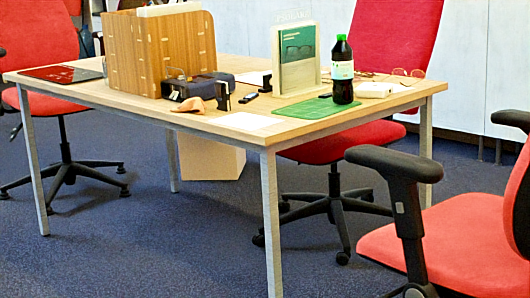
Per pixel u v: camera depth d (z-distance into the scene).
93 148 4.491
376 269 2.701
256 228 3.137
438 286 1.611
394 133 2.824
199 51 2.404
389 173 1.546
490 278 1.539
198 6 2.377
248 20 4.852
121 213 3.400
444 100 3.846
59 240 3.133
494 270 1.561
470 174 3.645
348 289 2.564
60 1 3.764
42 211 3.151
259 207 3.374
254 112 2.094
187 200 3.517
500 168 3.706
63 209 3.495
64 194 3.702
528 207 1.414
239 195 3.543
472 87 3.700
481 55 3.617
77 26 7.274
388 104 2.149
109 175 3.959
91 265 2.874
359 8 3.148
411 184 1.530
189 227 3.191
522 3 3.390
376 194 3.450
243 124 1.969
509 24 3.465
